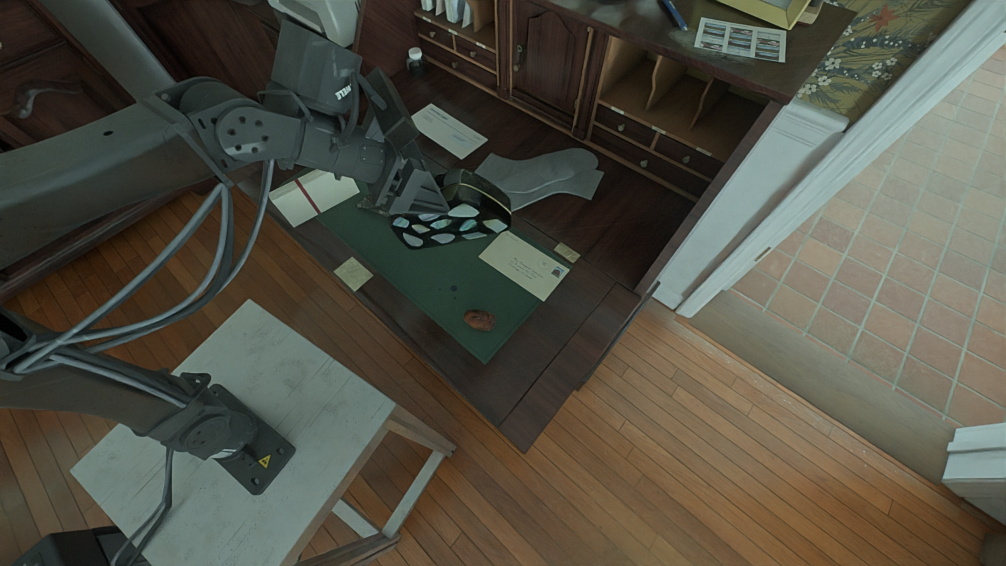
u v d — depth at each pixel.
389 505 1.205
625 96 0.807
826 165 0.804
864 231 1.673
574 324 0.681
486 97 1.008
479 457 1.266
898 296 1.514
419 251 0.768
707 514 1.170
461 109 0.986
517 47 0.855
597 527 1.161
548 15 0.746
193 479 0.543
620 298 0.704
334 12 1.055
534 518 1.177
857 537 1.131
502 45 0.871
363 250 0.774
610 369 1.401
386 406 0.586
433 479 1.238
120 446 0.567
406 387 1.388
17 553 1.168
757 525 1.152
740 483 1.208
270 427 0.570
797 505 1.175
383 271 0.747
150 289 1.625
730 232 1.098
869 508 1.166
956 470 1.170
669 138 0.756
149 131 0.278
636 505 1.186
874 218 1.707
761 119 0.550
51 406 0.311
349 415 0.581
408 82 1.050
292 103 0.358
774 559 1.111
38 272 1.564
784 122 0.805
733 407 1.323
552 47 0.790
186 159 0.299
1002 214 1.698
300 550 0.534
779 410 1.314
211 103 0.304
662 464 1.241
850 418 1.286
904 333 1.438
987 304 1.487
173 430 0.426
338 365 0.620
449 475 1.242
